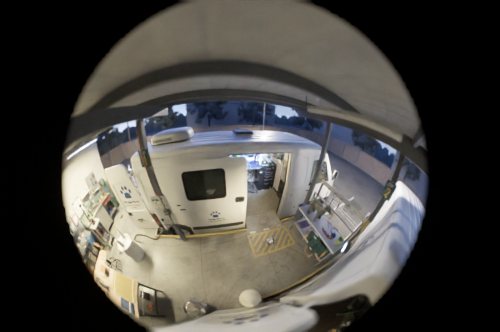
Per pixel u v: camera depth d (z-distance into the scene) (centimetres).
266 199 373.4
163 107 150.8
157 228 232.2
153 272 126.2
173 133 190.8
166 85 76.1
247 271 174.9
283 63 48.4
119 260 96.6
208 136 236.8
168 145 185.2
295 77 62.9
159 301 71.7
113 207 212.8
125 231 181.7
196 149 181.5
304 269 166.1
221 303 108.8
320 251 148.6
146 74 35.4
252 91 148.4
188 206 204.7
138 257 131.4
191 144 187.1
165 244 199.3
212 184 213.6
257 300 85.6
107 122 36.9
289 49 30.7
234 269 177.8
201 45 27.8
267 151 215.6
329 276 72.1
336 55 19.4
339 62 23.6
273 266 183.1
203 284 139.5
